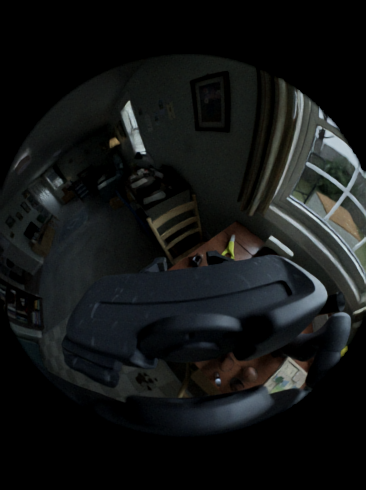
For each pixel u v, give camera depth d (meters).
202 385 0.446
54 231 2.680
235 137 0.448
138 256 1.619
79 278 1.535
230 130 0.435
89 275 1.545
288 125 0.188
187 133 0.678
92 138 3.155
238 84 0.180
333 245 0.323
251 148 0.367
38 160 1.004
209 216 1.231
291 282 0.058
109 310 0.062
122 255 1.672
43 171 2.330
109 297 0.071
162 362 0.849
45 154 1.097
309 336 0.180
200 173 0.904
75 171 3.690
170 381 0.716
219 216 1.073
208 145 0.629
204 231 1.560
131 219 2.130
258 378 0.267
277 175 0.378
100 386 0.585
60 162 2.836
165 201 1.114
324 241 0.371
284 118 0.158
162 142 1.011
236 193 0.726
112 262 1.625
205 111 0.428
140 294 0.074
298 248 0.509
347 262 0.249
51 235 2.427
